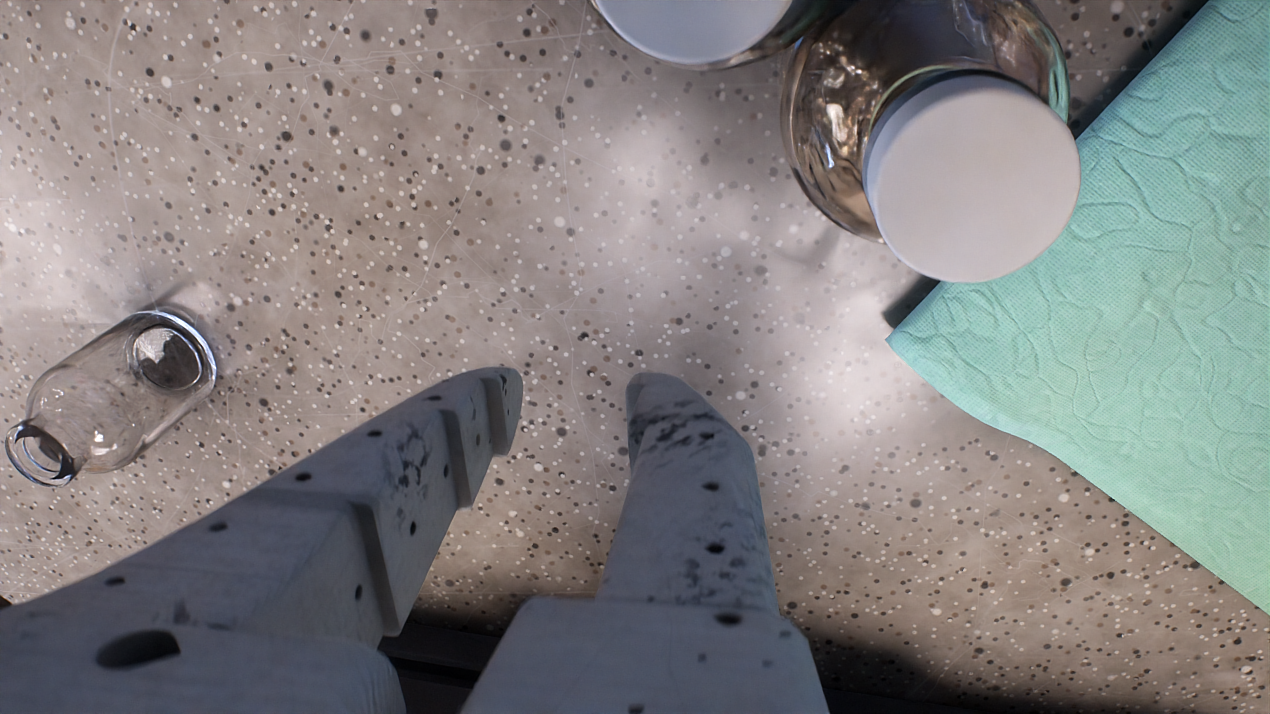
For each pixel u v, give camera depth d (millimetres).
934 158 112
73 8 225
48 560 327
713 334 242
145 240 255
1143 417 232
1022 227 114
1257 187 188
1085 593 264
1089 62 196
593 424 262
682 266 234
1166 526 247
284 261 251
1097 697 283
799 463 257
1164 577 258
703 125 216
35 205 254
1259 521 242
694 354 246
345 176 236
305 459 90
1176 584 258
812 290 232
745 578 70
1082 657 276
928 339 219
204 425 284
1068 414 231
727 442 91
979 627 276
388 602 88
